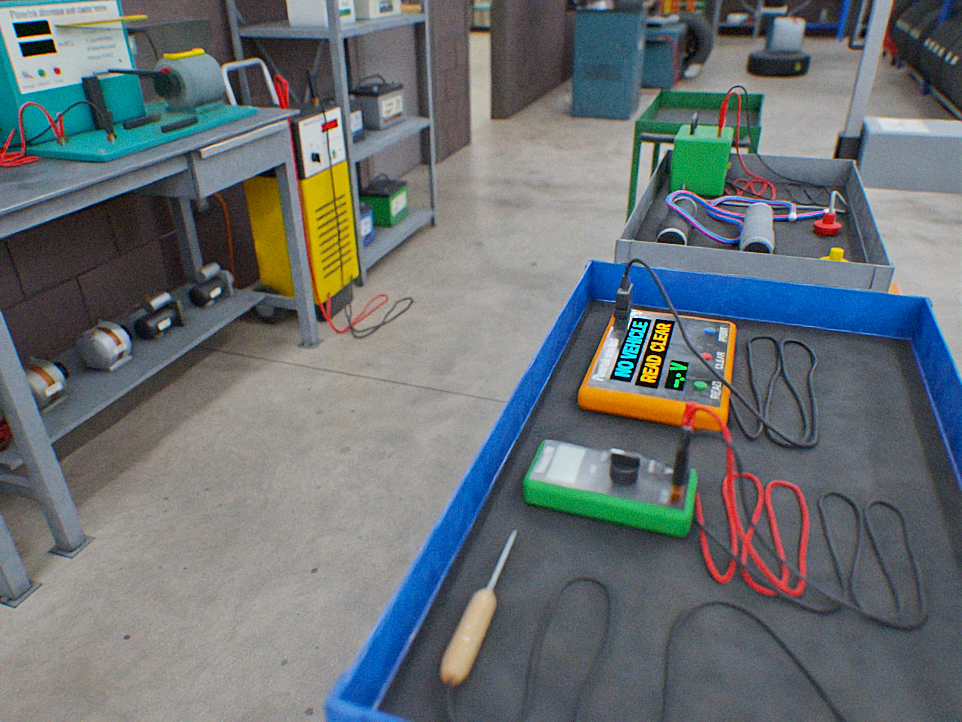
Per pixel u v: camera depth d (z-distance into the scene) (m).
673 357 1.022
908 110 6.784
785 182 2.030
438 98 5.176
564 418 0.952
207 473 2.195
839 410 0.960
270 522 2.001
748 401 0.982
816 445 0.893
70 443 2.342
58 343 2.487
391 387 2.613
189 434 2.375
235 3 3.062
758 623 0.660
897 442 0.897
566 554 0.738
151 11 2.652
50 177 1.766
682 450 0.698
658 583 0.703
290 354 2.841
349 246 3.142
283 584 1.803
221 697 1.533
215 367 2.760
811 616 0.666
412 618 0.650
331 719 0.524
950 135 2.456
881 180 2.583
